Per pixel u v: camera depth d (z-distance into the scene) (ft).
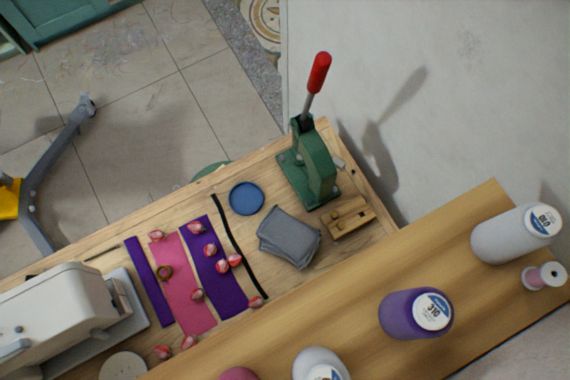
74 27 7.058
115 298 3.125
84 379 3.239
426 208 3.181
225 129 6.570
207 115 6.644
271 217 3.228
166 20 7.166
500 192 1.764
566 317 1.501
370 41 2.730
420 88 2.469
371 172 3.867
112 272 3.384
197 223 3.464
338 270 1.682
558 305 1.632
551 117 1.709
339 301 1.648
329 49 3.382
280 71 6.850
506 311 1.628
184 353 1.602
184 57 6.952
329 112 4.113
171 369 1.587
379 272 1.678
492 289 1.652
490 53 1.840
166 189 6.305
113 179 6.363
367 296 1.652
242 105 6.684
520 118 1.865
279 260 3.476
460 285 1.659
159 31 7.105
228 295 3.401
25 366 3.000
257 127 6.571
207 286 3.423
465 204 1.752
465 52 1.979
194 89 6.779
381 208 3.587
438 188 2.859
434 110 2.447
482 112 2.076
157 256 3.499
